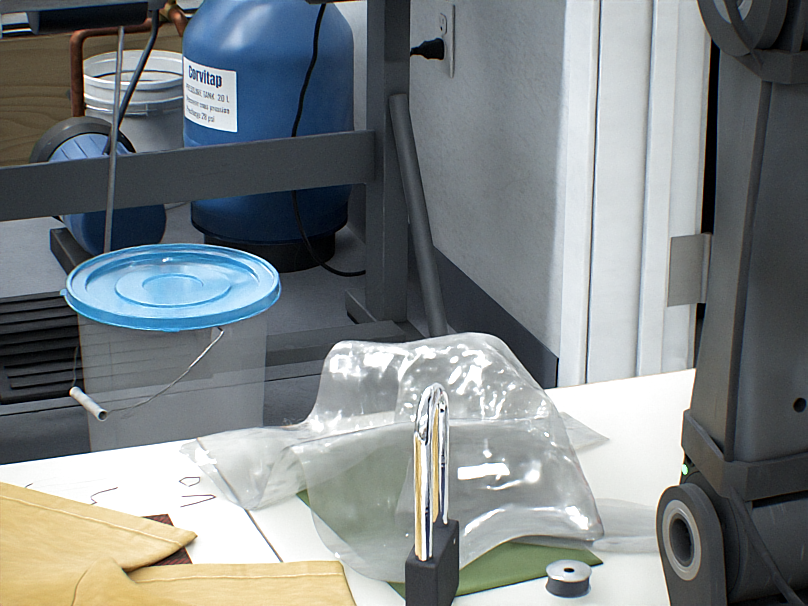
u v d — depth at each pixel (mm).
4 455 3276
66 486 1441
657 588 1330
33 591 1285
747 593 1080
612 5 3091
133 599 1231
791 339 1047
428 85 3728
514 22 3373
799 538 1074
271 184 3517
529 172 3387
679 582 1096
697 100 3185
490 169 3525
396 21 3459
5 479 1449
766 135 996
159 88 4144
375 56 3509
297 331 3715
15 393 3240
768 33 963
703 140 3217
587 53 3119
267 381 3530
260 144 3489
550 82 3278
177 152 3448
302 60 3802
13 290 3864
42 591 1282
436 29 3651
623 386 1595
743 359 1043
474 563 1352
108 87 4139
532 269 3419
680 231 3246
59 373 3287
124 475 1457
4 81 4297
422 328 3733
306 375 3556
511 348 3523
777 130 992
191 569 1331
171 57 4321
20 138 4345
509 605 1310
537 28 3298
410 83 3804
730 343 1046
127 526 1379
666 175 3194
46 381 3264
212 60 3813
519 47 3366
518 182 3430
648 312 3259
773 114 990
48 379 3273
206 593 1305
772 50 972
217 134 3854
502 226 3507
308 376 3550
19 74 4303
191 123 3896
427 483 1243
